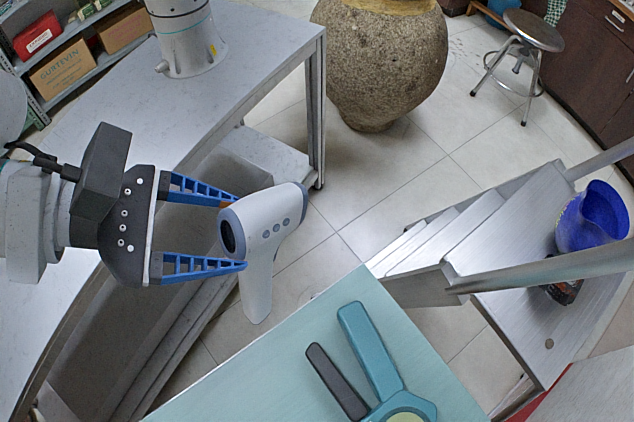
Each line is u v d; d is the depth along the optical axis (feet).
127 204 1.074
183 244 3.575
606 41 3.425
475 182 4.739
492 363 3.928
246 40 2.437
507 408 1.846
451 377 1.465
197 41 2.098
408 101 3.880
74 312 1.832
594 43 3.661
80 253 1.865
